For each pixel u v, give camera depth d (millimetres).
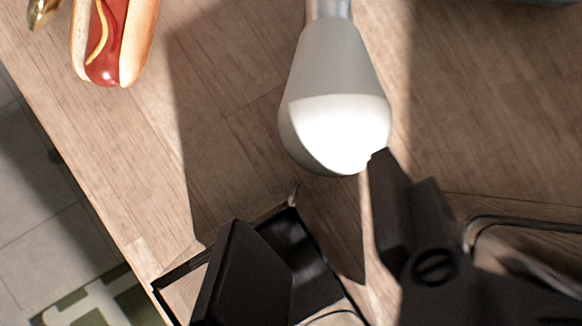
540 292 73
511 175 259
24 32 273
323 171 220
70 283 1260
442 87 257
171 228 277
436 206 102
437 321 73
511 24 251
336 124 203
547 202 259
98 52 240
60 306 1265
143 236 279
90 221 1240
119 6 239
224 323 111
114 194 278
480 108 257
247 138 269
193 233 276
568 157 256
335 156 210
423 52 256
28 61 275
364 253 269
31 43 274
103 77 244
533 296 73
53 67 274
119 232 280
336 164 213
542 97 254
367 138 208
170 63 268
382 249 90
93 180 278
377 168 113
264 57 264
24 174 1243
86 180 279
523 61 253
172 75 269
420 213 103
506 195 260
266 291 133
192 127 271
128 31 239
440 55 256
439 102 258
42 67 274
